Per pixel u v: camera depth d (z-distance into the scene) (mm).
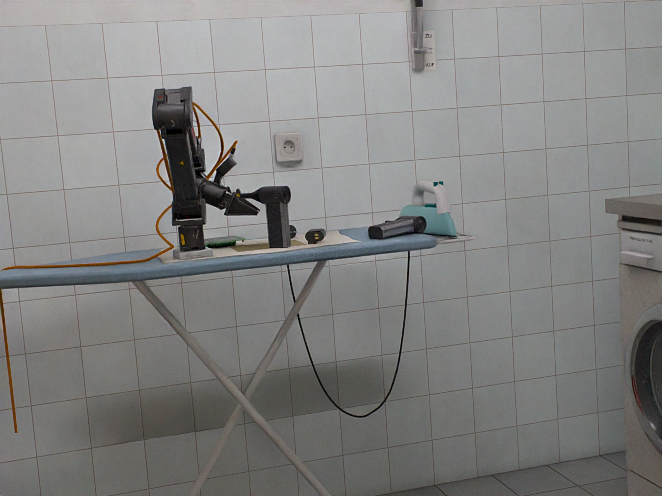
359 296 2923
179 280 2763
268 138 2794
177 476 2822
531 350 3108
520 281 3071
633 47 3097
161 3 2670
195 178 2283
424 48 2864
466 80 2948
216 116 2745
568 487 2969
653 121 3146
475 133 2975
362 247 2330
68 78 2622
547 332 3117
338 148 2856
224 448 2853
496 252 3037
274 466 2903
